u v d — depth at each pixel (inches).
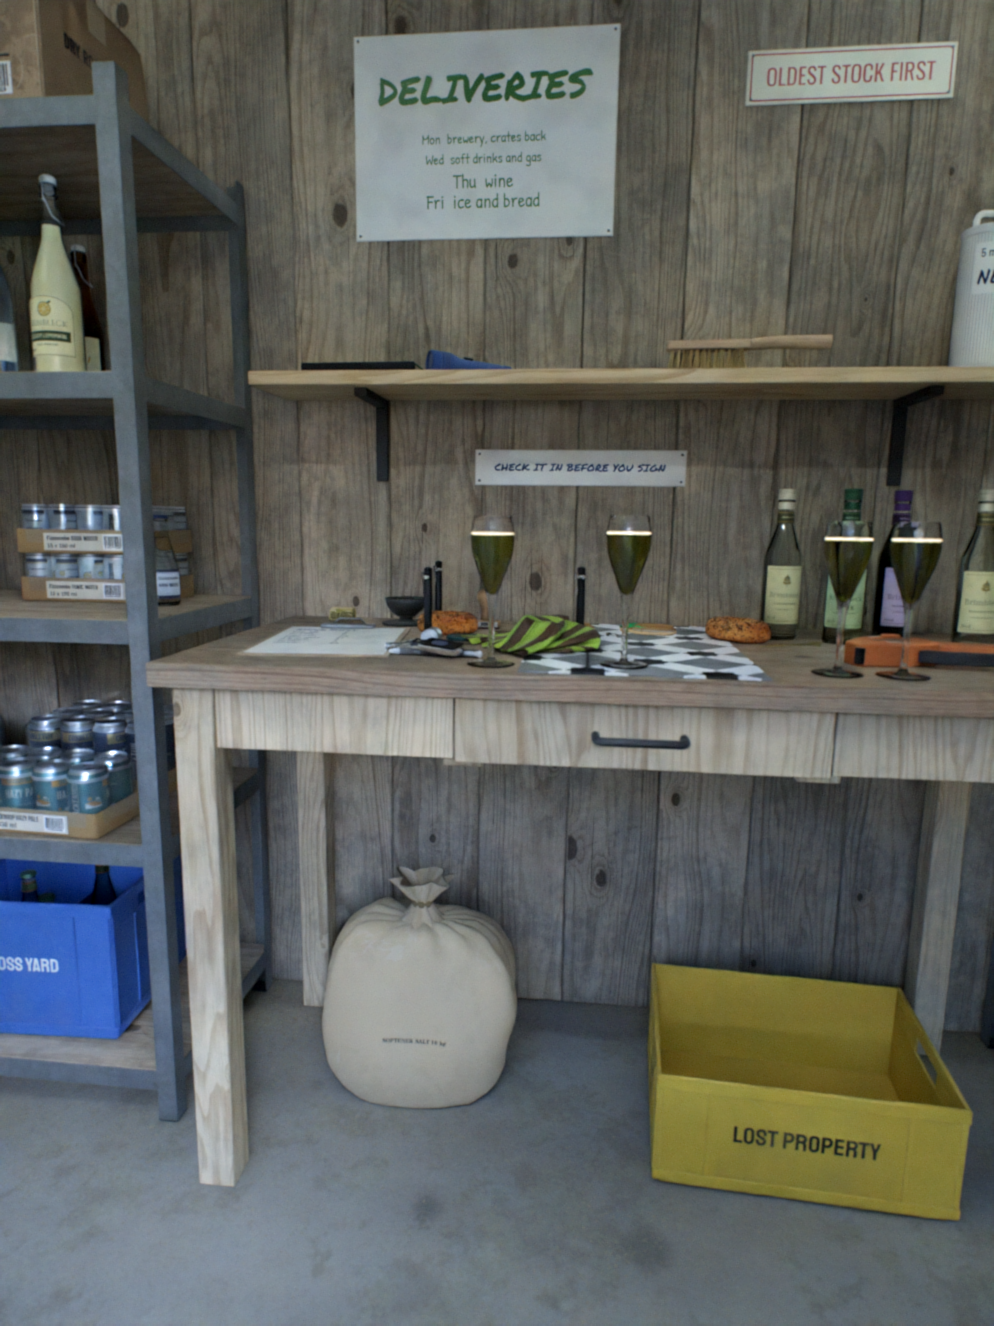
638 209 60.93
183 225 64.06
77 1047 59.38
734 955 70.11
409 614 62.84
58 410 64.39
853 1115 49.77
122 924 60.06
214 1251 47.58
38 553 61.48
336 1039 58.21
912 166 58.46
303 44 61.55
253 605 67.71
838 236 59.75
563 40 59.49
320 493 67.24
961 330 55.32
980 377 53.18
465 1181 52.87
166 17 62.29
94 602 61.51
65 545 60.67
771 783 67.20
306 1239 48.46
